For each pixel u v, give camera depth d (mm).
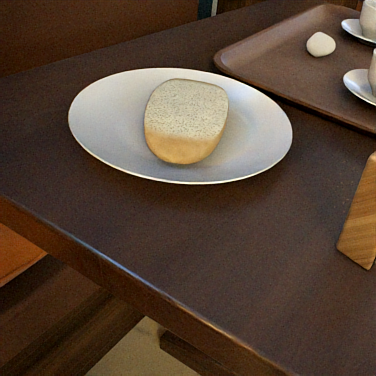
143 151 381
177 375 984
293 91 553
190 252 312
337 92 580
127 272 288
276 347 267
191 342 286
